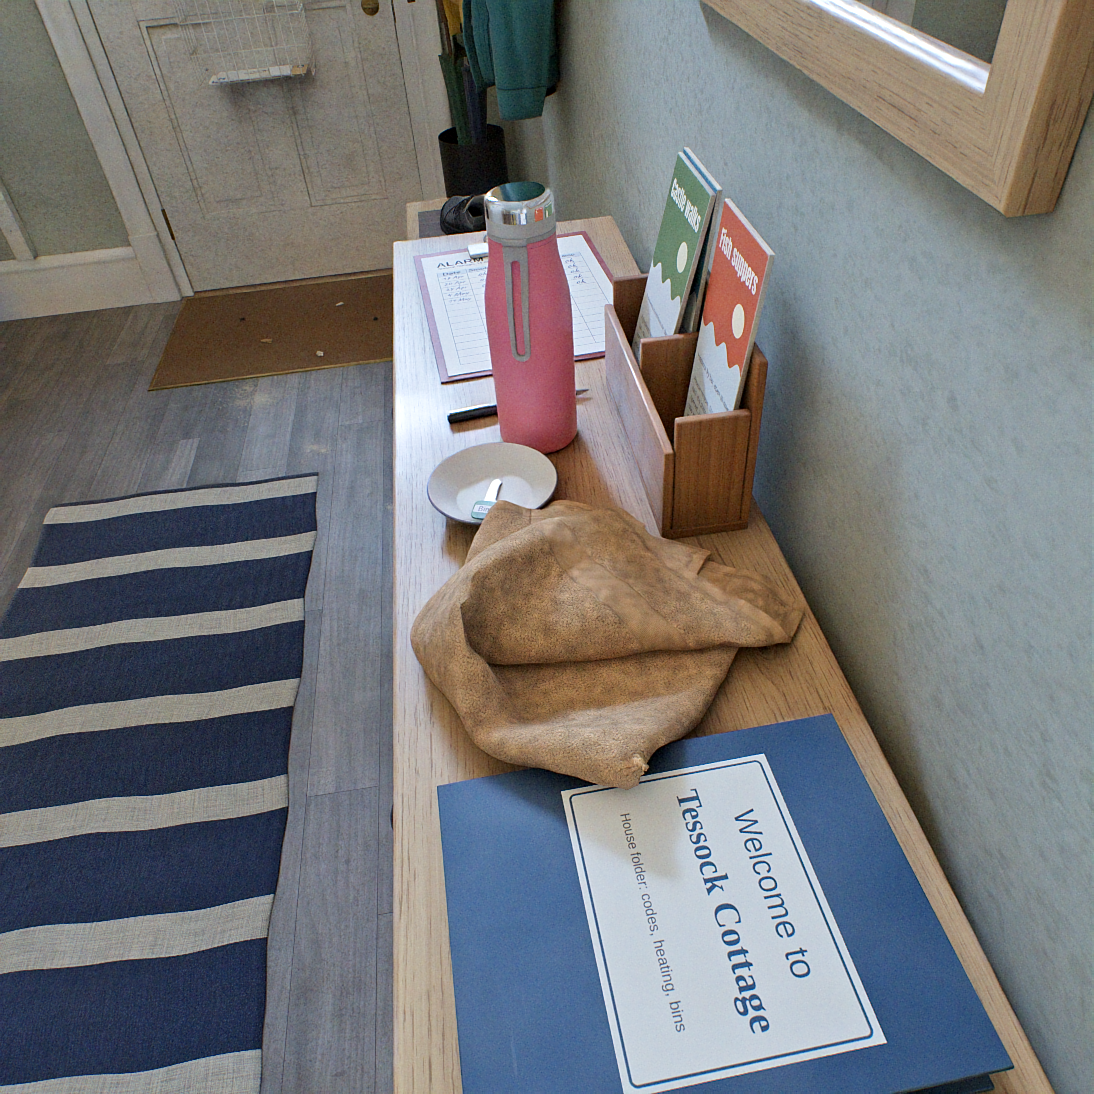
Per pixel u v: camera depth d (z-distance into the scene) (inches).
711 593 23.02
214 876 53.67
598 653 21.74
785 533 27.83
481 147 98.37
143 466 87.75
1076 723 14.50
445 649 20.32
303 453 87.56
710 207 24.68
